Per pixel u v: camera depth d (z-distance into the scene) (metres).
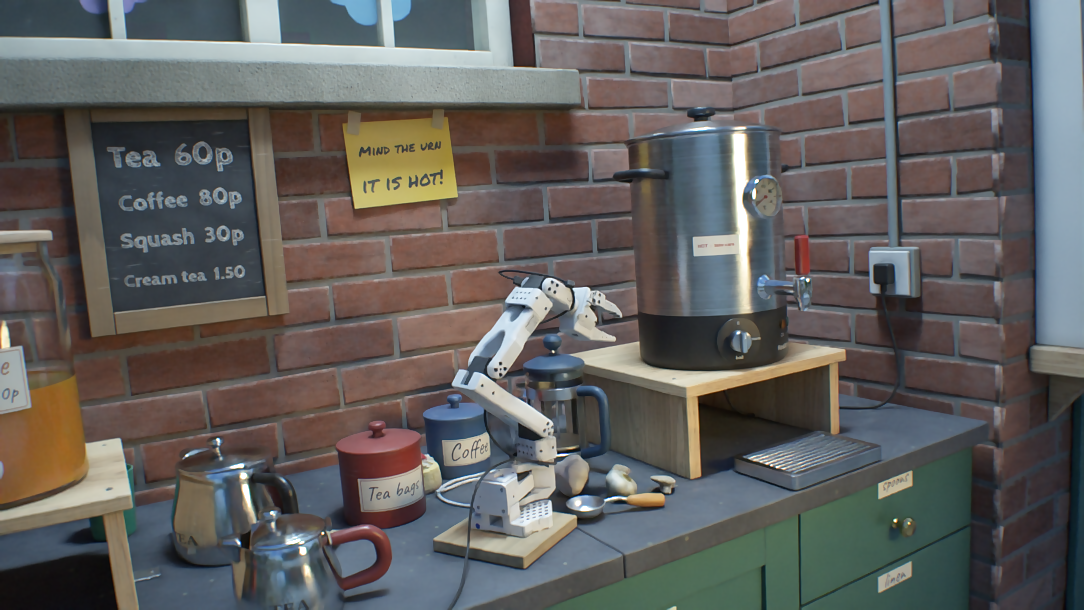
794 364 1.247
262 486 1.000
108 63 1.117
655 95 1.681
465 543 0.952
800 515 1.129
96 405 1.178
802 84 1.613
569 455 1.234
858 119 1.506
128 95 1.133
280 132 1.293
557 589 0.883
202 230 1.222
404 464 1.065
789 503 1.071
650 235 1.249
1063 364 1.303
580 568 0.900
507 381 1.539
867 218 1.518
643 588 0.986
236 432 1.284
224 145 1.231
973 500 1.385
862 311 1.555
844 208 1.562
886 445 1.244
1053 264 1.323
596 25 1.593
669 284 1.231
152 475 1.221
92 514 0.773
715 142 1.175
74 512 0.765
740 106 1.772
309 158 1.319
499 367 0.956
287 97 1.250
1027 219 1.334
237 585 0.801
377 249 1.390
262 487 1.000
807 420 1.361
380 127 1.374
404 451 1.064
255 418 1.297
